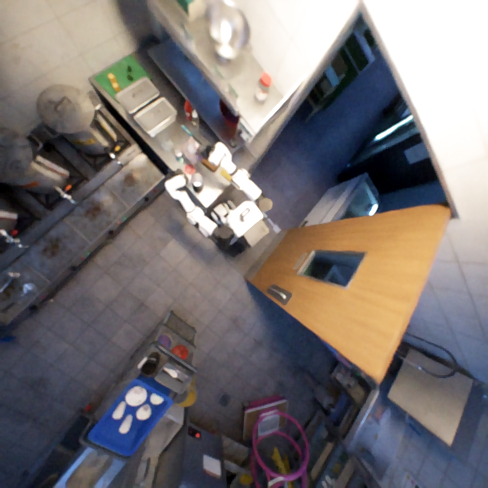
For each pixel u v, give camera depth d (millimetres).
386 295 697
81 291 1770
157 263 2062
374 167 2390
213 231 1157
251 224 1221
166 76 1320
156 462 1726
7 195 1096
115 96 1114
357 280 875
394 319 610
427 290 1158
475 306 947
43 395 1630
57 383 1677
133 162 1576
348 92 3246
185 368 1376
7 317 1237
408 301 612
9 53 777
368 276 836
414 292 616
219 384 2340
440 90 497
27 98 955
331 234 1396
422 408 1496
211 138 1464
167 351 1243
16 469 1532
